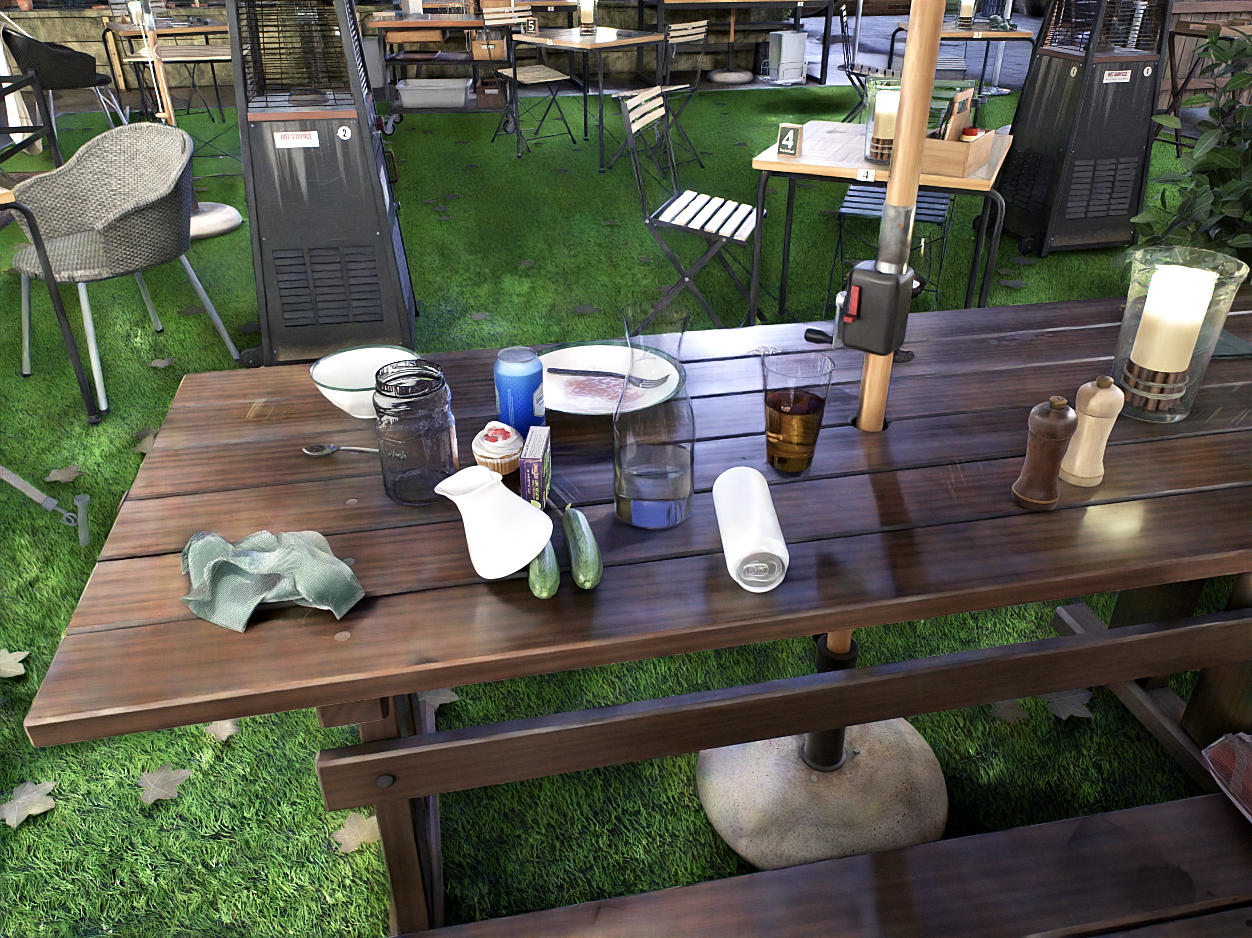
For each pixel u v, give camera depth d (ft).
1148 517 3.790
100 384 10.018
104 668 3.040
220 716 2.973
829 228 16.096
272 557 3.302
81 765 5.974
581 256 14.812
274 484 4.034
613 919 3.393
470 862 5.360
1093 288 13.510
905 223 3.969
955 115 8.935
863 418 4.446
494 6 21.628
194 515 3.813
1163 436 4.380
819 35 41.651
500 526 3.312
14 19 27.735
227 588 3.300
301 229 10.345
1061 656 4.539
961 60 22.670
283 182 10.113
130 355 11.485
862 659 6.792
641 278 13.964
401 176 19.299
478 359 5.149
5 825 5.571
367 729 3.996
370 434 4.405
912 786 5.392
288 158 10.023
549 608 3.299
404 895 4.543
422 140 22.499
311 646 3.129
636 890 5.196
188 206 10.285
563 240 15.604
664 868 5.324
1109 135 14.066
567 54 31.296
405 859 4.425
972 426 4.465
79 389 10.701
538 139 22.507
